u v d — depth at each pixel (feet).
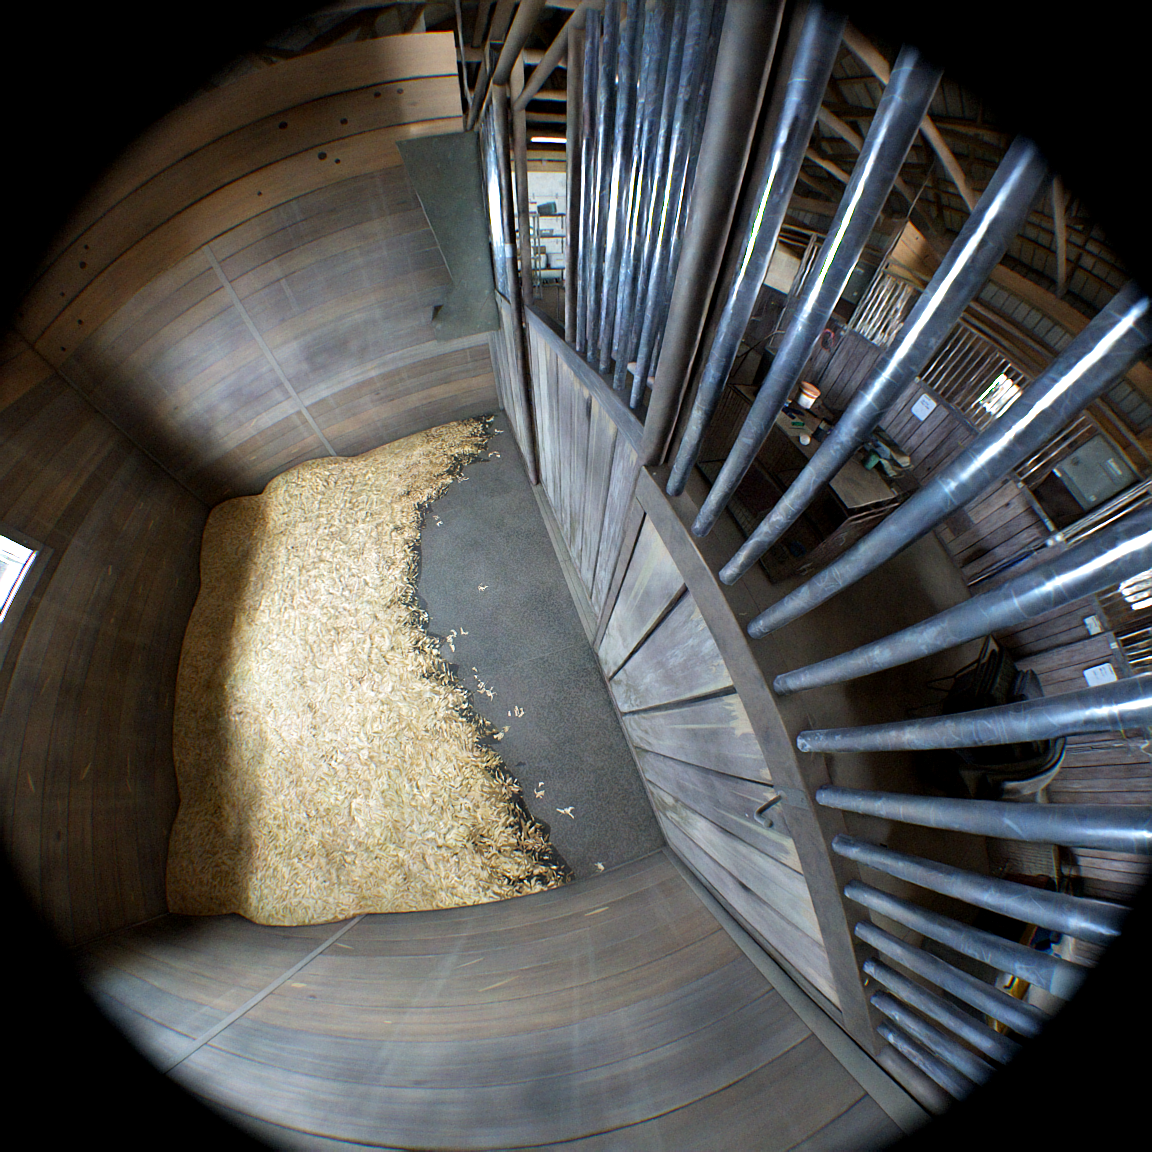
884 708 4.639
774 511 0.852
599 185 0.902
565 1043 0.803
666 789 3.116
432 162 1.602
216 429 4.150
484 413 8.265
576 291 1.939
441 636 5.221
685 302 0.764
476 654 5.112
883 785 3.878
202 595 4.953
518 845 3.739
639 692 3.137
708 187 0.391
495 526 6.307
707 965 1.277
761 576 6.004
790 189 0.272
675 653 1.943
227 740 3.729
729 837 1.661
